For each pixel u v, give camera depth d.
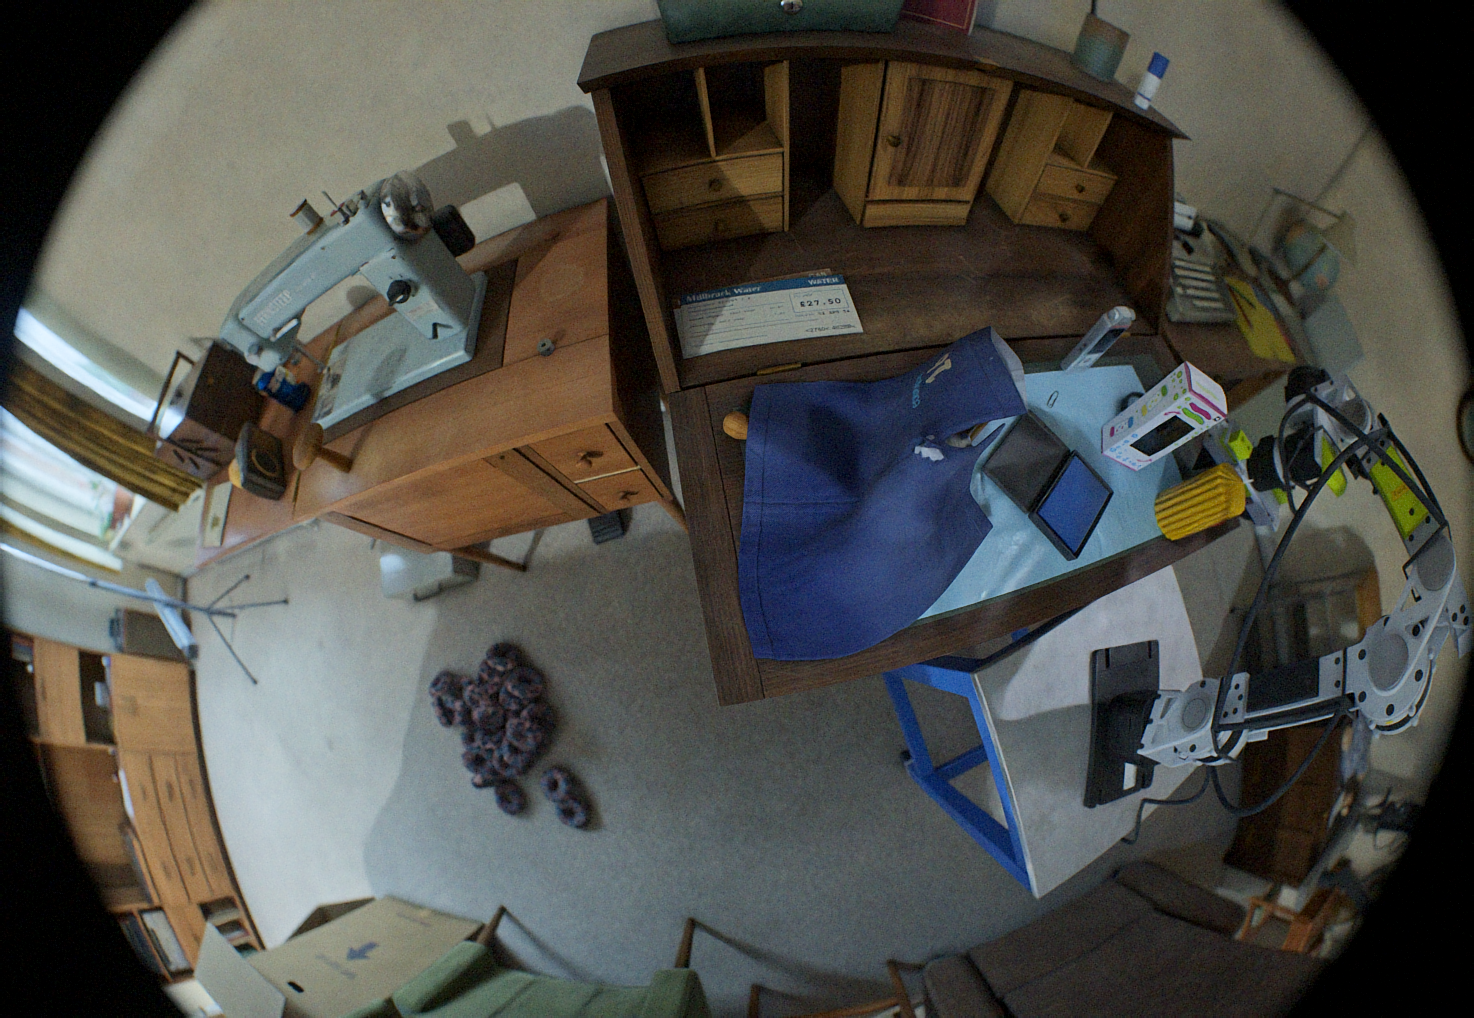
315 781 1.016
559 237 0.561
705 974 0.813
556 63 0.346
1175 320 0.468
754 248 0.520
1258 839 0.477
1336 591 0.442
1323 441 0.156
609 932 0.870
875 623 0.372
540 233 0.571
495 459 0.511
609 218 0.582
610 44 0.277
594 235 0.552
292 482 0.490
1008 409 0.273
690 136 0.419
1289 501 0.214
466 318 0.481
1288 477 0.209
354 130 0.298
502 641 1.149
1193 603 0.981
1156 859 0.726
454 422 0.475
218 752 1.031
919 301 0.477
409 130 0.350
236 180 0.221
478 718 0.984
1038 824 0.353
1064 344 0.449
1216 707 0.215
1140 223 0.389
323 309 0.566
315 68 0.167
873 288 0.487
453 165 0.441
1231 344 0.465
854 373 0.453
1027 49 0.268
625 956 0.840
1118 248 0.459
